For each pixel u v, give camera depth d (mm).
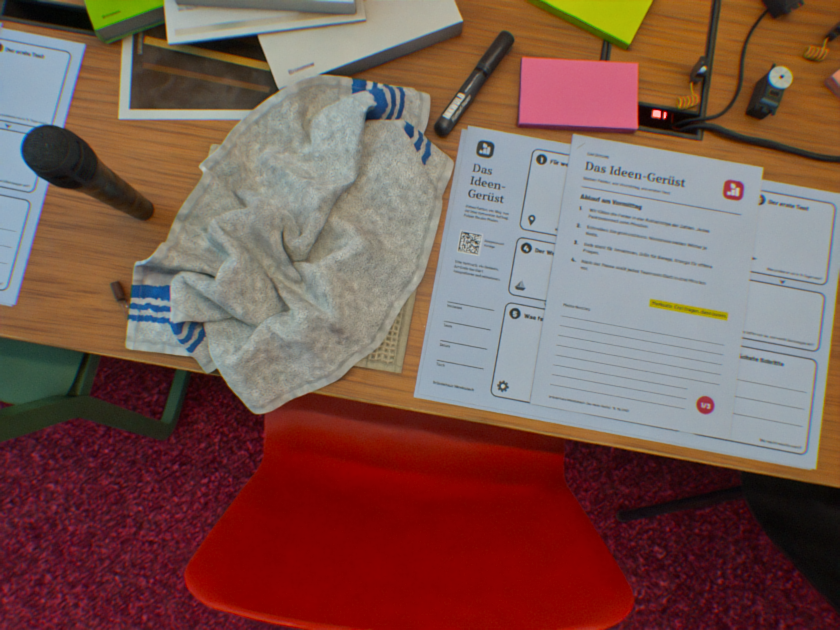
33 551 1339
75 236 666
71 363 917
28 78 684
